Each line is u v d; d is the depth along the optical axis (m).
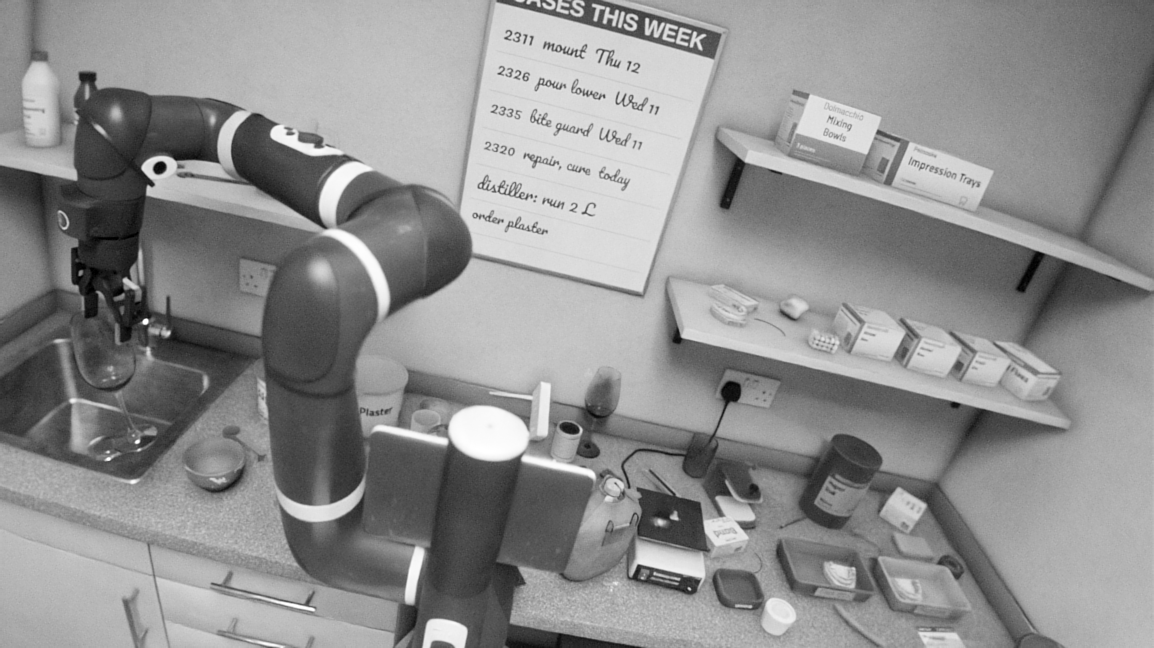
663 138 1.262
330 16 1.173
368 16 1.173
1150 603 0.976
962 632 1.259
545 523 0.714
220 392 1.372
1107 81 1.176
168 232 1.386
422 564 0.770
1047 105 1.209
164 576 1.123
